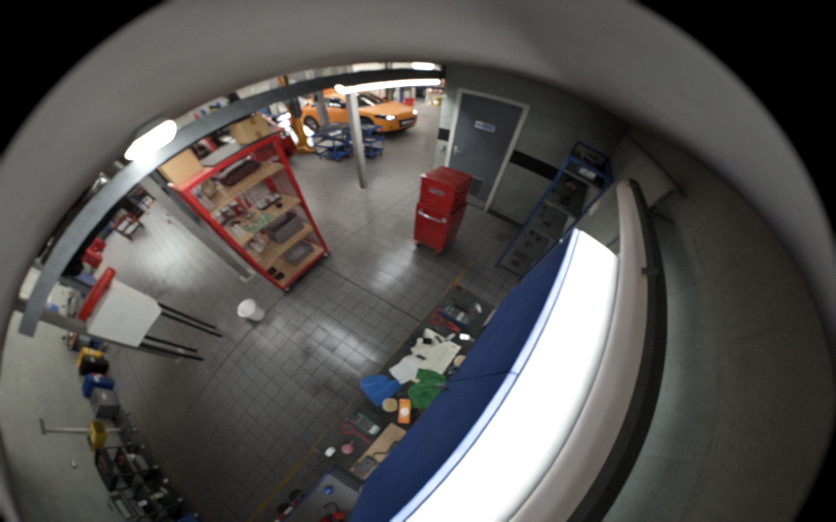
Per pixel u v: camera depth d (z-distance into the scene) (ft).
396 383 4.593
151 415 6.666
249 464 6.382
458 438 1.130
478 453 1.021
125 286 3.633
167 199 3.672
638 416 0.530
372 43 0.450
